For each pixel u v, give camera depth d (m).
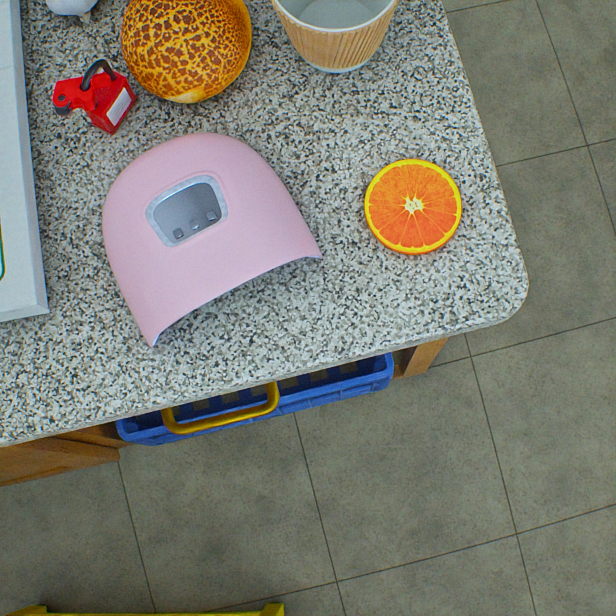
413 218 0.798
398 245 0.795
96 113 0.781
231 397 1.563
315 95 0.824
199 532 1.662
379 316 0.792
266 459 1.679
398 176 0.804
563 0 1.799
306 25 0.717
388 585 1.637
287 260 0.755
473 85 1.775
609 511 1.642
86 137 0.826
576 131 1.755
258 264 0.747
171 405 0.809
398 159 0.812
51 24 0.845
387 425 1.681
